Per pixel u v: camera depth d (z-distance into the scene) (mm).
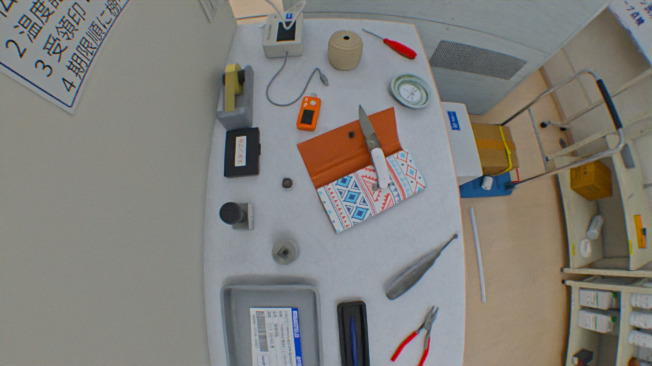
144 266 218
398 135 432
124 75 181
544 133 1359
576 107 1217
